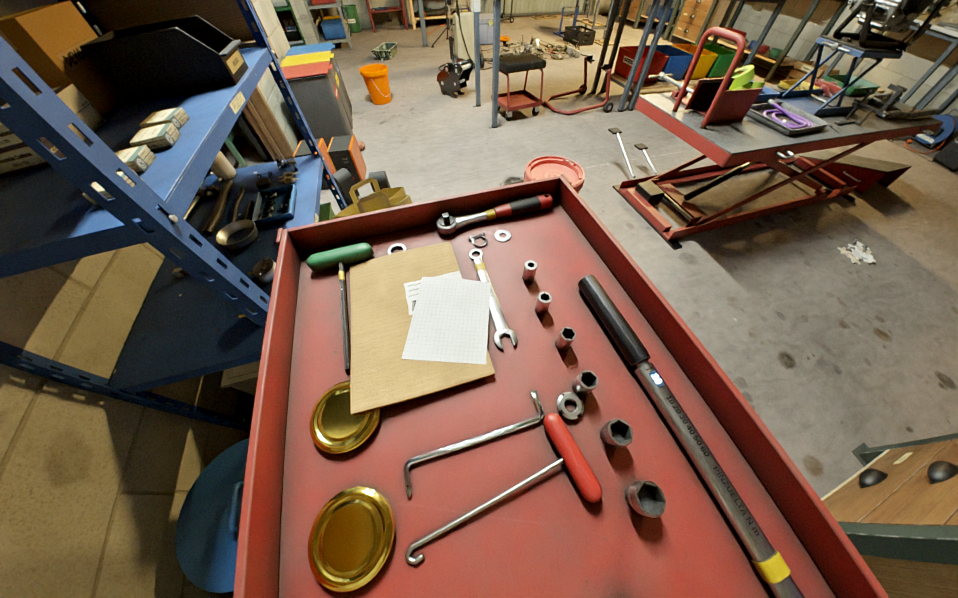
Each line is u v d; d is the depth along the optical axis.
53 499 0.399
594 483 0.222
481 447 0.253
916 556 0.430
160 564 0.528
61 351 0.471
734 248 1.469
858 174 1.793
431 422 0.266
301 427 0.261
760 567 0.190
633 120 2.403
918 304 1.247
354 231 0.400
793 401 0.990
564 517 0.222
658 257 1.426
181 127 0.456
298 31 3.684
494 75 1.967
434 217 0.426
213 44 0.597
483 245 0.402
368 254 0.378
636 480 0.224
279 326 0.295
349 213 1.005
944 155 2.087
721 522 0.217
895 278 1.348
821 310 1.231
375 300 0.341
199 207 0.880
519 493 0.232
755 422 0.227
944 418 0.925
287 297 0.327
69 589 0.377
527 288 0.361
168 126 0.415
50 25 0.424
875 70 2.612
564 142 2.142
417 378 0.280
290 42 3.568
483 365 0.290
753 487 0.230
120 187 0.273
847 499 0.660
